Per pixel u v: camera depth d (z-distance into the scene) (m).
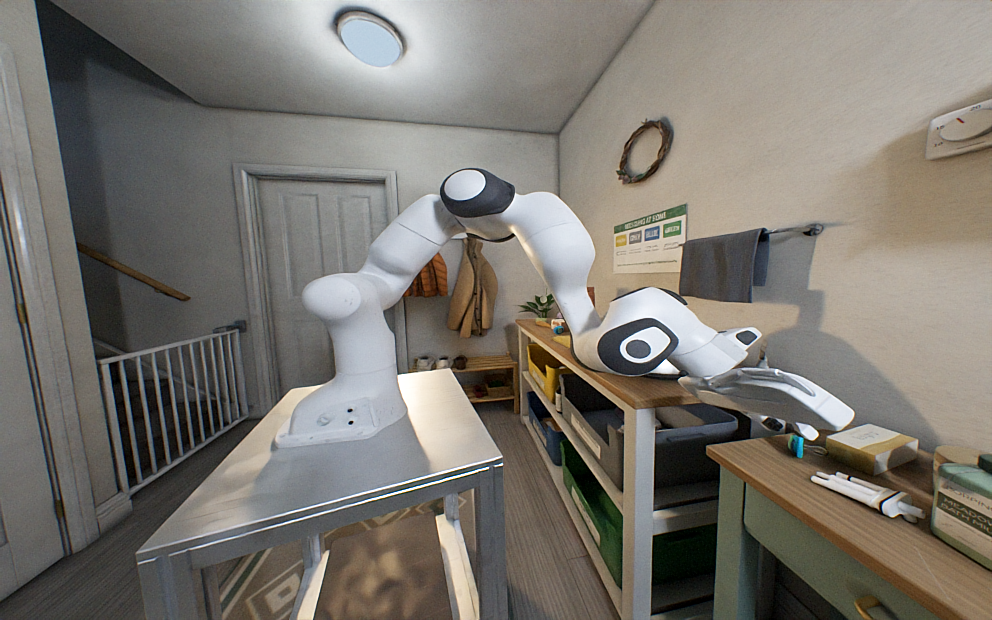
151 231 1.586
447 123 1.791
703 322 0.875
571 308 0.504
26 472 0.811
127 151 1.535
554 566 0.833
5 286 0.789
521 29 1.119
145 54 1.212
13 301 0.802
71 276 0.924
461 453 0.446
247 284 1.680
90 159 1.510
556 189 1.985
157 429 1.359
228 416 1.583
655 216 1.054
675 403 0.569
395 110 1.644
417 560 0.666
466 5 1.017
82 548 0.909
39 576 0.827
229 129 1.610
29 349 0.826
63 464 0.877
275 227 1.750
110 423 1.040
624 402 0.622
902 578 0.268
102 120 1.505
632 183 1.184
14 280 0.805
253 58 1.243
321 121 1.689
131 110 1.523
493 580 0.456
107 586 0.797
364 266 0.568
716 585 0.487
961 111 0.406
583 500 0.904
